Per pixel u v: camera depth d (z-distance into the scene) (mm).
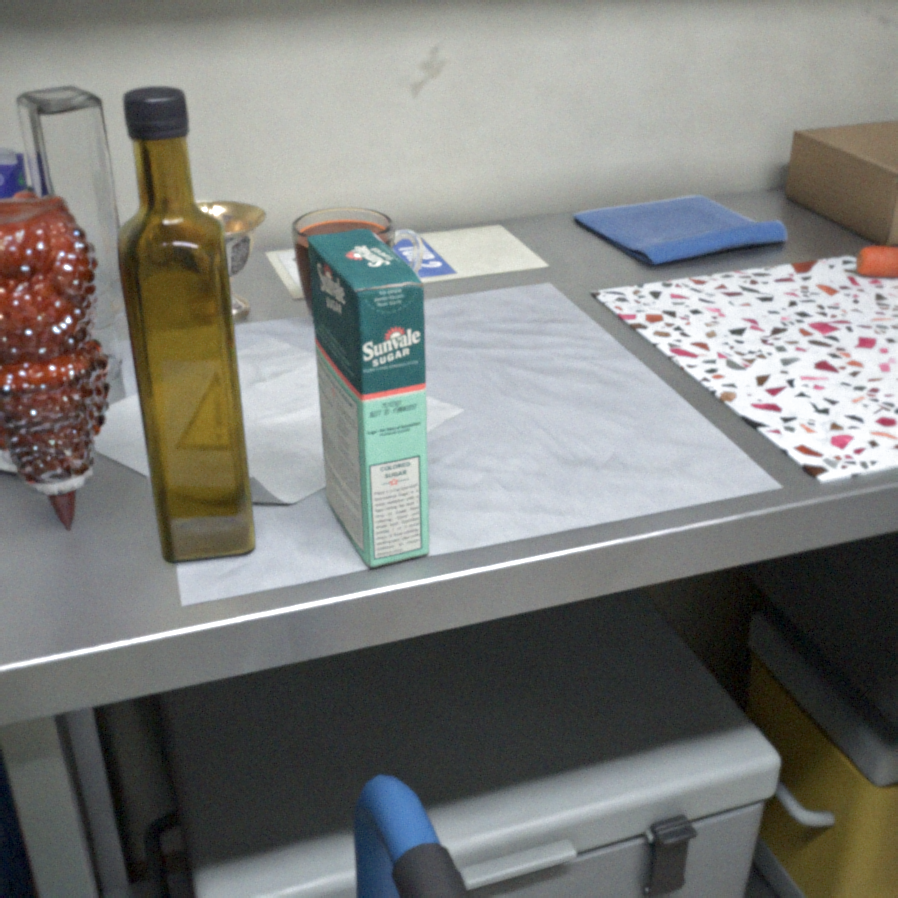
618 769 1037
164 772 1465
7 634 643
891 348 961
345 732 1079
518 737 1073
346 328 639
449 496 765
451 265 1135
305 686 1134
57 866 725
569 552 713
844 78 1325
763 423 849
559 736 1074
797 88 1311
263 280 1105
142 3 1049
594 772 1034
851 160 1202
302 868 943
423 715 1098
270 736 1075
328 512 749
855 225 1214
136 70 1073
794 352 955
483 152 1222
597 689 1129
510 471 793
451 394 894
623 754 1053
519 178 1249
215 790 1017
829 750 1258
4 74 1038
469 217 1251
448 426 849
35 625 650
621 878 1054
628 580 739
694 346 966
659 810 1025
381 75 1150
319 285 676
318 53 1120
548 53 1196
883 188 1163
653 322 1009
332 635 682
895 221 1168
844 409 867
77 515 749
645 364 942
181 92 591
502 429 845
